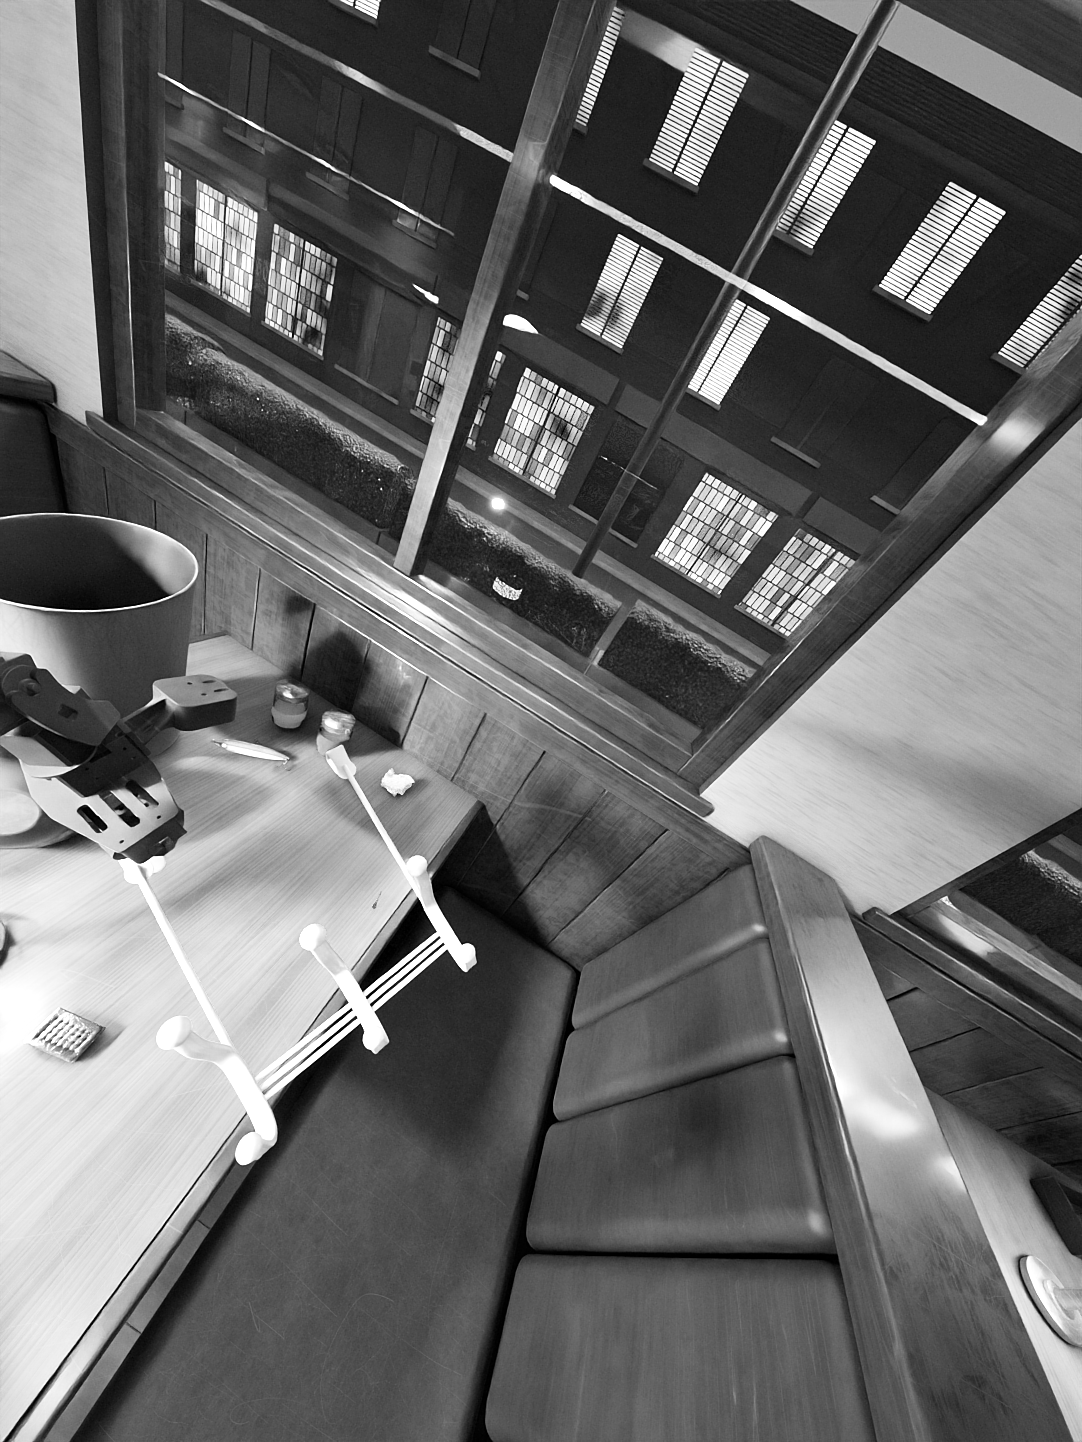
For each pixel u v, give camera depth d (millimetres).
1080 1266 689
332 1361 478
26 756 263
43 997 406
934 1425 236
